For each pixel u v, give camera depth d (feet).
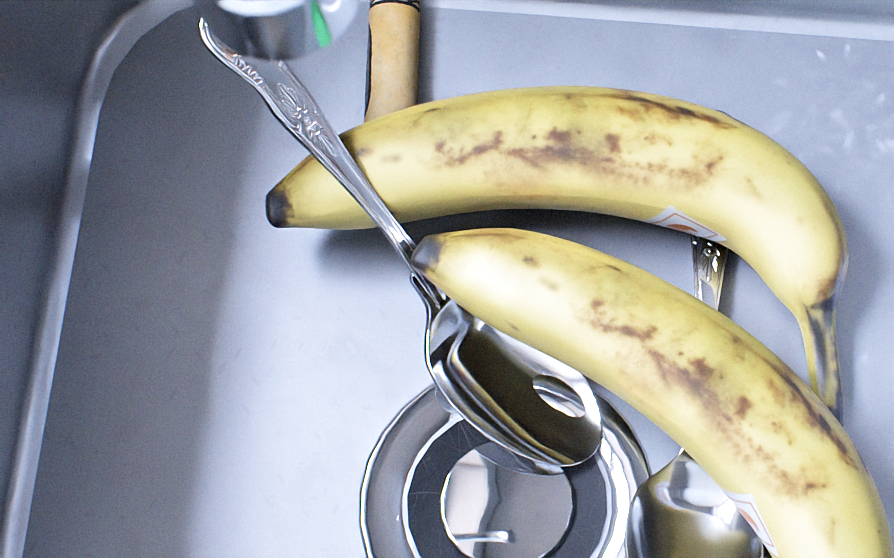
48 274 2.336
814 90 2.425
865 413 2.308
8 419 2.253
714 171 2.250
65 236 2.361
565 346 2.166
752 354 2.174
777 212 2.259
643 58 2.436
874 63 2.436
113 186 2.384
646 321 2.156
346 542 2.260
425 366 2.321
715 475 2.181
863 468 2.188
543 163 2.235
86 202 2.378
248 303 2.343
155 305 2.341
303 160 2.268
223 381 2.315
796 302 2.286
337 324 2.336
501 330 2.201
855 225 2.375
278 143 2.402
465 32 2.445
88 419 2.300
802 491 2.147
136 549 2.256
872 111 2.418
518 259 2.170
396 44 2.382
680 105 2.279
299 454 2.290
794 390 2.175
